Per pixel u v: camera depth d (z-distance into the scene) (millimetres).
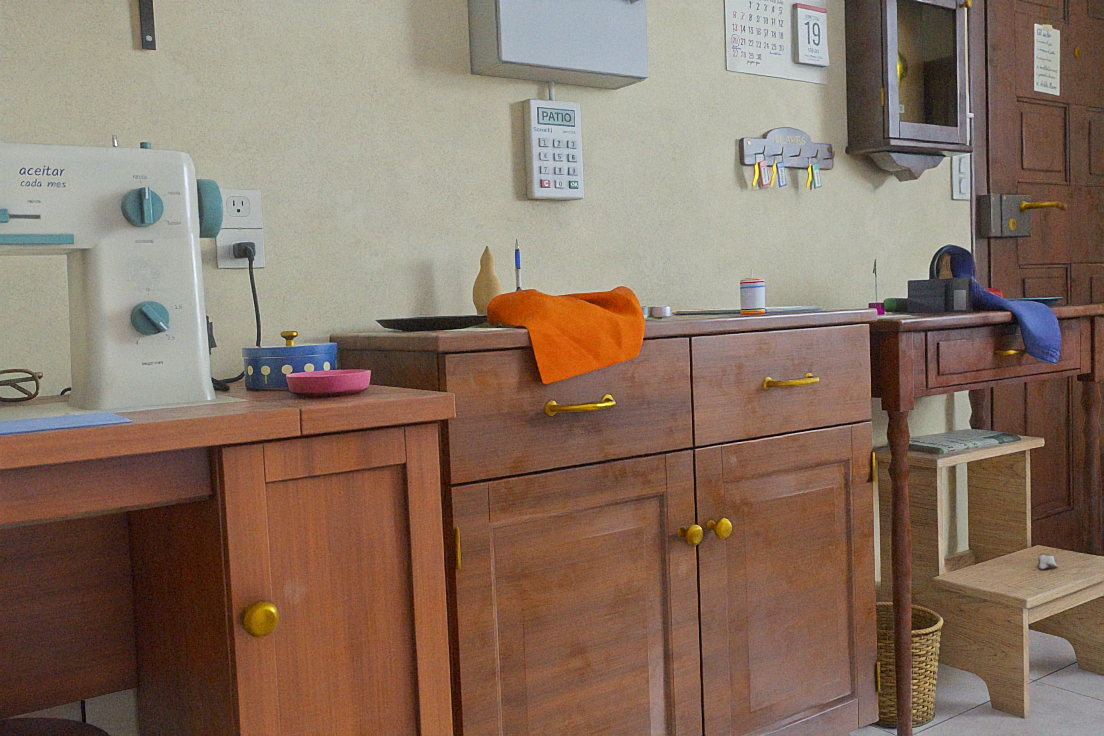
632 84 1828
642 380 1472
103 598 1335
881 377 1842
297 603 1030
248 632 967
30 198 1040
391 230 1620
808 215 2175
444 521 1315
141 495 965
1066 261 2747
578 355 1374
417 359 1344
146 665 1317
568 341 1370
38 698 1294
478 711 1328
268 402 1081
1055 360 1965
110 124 1378
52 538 1299
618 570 1458
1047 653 2328
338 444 1042
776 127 2112
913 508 2159
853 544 1752
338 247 1570
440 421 1307
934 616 2030
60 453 878
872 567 1782
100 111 1371
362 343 1458
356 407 1034
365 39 1586
